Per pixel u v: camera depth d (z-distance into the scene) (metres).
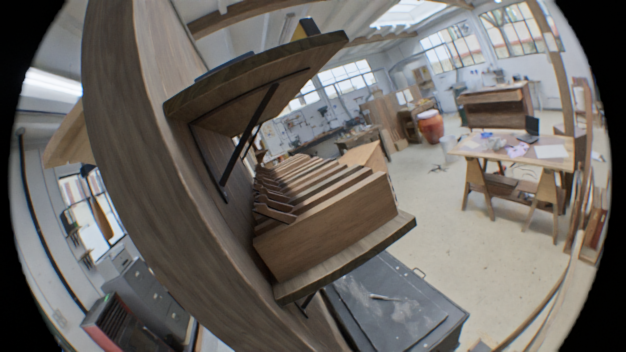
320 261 0.329
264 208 0.300
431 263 1.452
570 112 0.470
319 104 6.392
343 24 3.323
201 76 0.254
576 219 0.440
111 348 0.581
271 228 0.350
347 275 1.160
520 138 1.030
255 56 0.224
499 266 0.964
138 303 1.299
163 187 0.192
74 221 1.057
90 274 1.091
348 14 2.878
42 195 0.640
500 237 1.171
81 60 0.114
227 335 0.238
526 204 0.967
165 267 0.203
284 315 0.279
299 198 0.411
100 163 0.160
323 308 0.895
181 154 0.223
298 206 0.367
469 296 0.951
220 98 0.270
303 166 0.696
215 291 0.225
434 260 1.461
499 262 0.992
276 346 0.263
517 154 0.939
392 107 4.483
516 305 0.598
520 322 0.470
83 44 0.105
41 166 0.659
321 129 6.533
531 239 0.884
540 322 0.324
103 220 0.254
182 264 0.209
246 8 1.578
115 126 0.162
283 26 2.193
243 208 0.465
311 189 0.424
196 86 0.211
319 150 6.619
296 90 0.523
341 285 1.101
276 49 0.229
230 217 0.320
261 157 2.446
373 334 0.701
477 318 0.758
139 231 0.188
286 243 0.309
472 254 1.251
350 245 0.338
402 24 4.077
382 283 0.974
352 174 0.399
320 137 5.925
